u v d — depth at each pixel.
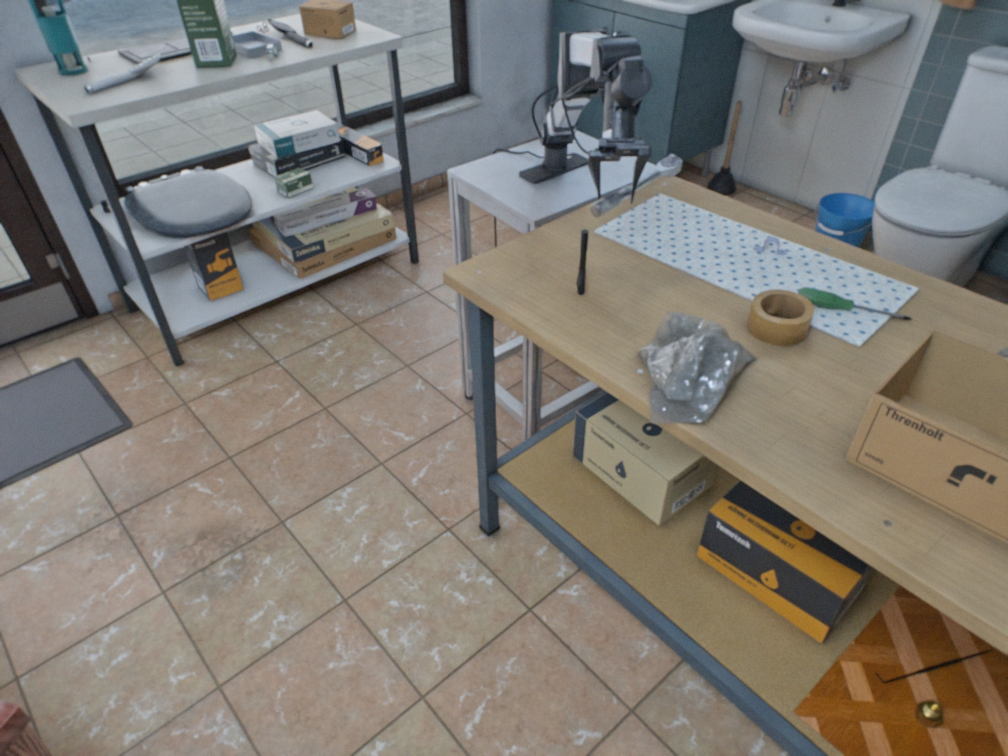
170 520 2.072
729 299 1.394
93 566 1.960
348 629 1.802
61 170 2.527
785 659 1.473
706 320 1.344
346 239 2.873
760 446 1.096
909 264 2.527
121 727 1.636
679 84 3.162
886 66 2.919
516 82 3.670
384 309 2.854
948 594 0.903
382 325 2.773
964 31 2.680
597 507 1.774
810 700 1.410
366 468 2.210
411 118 3.383
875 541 0.963
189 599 1.876
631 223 1.620
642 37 3.179
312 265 2.811
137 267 2.332
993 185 2.568
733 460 1.078
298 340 2.707
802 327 1.260
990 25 2.617
